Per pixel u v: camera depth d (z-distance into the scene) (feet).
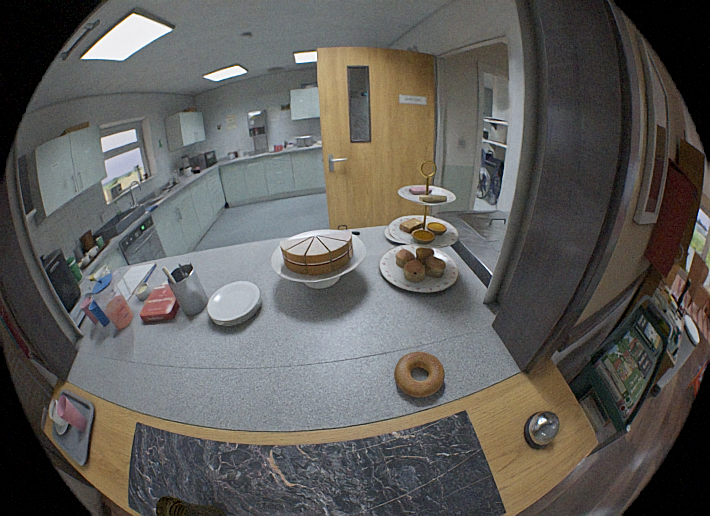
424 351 1.634
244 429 1.124
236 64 7.154
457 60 5.118
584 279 0.848
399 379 1.364
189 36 3.071
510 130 3.312
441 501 0.721
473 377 1.394
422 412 1.239
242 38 4.683
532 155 1.234
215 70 7.012
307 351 1.680
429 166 6.852
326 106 5.433
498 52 4.828
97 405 0.829
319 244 2.026
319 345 1.727
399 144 6.346
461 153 7.025
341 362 1.597
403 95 5.501
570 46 0.408
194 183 9.025
